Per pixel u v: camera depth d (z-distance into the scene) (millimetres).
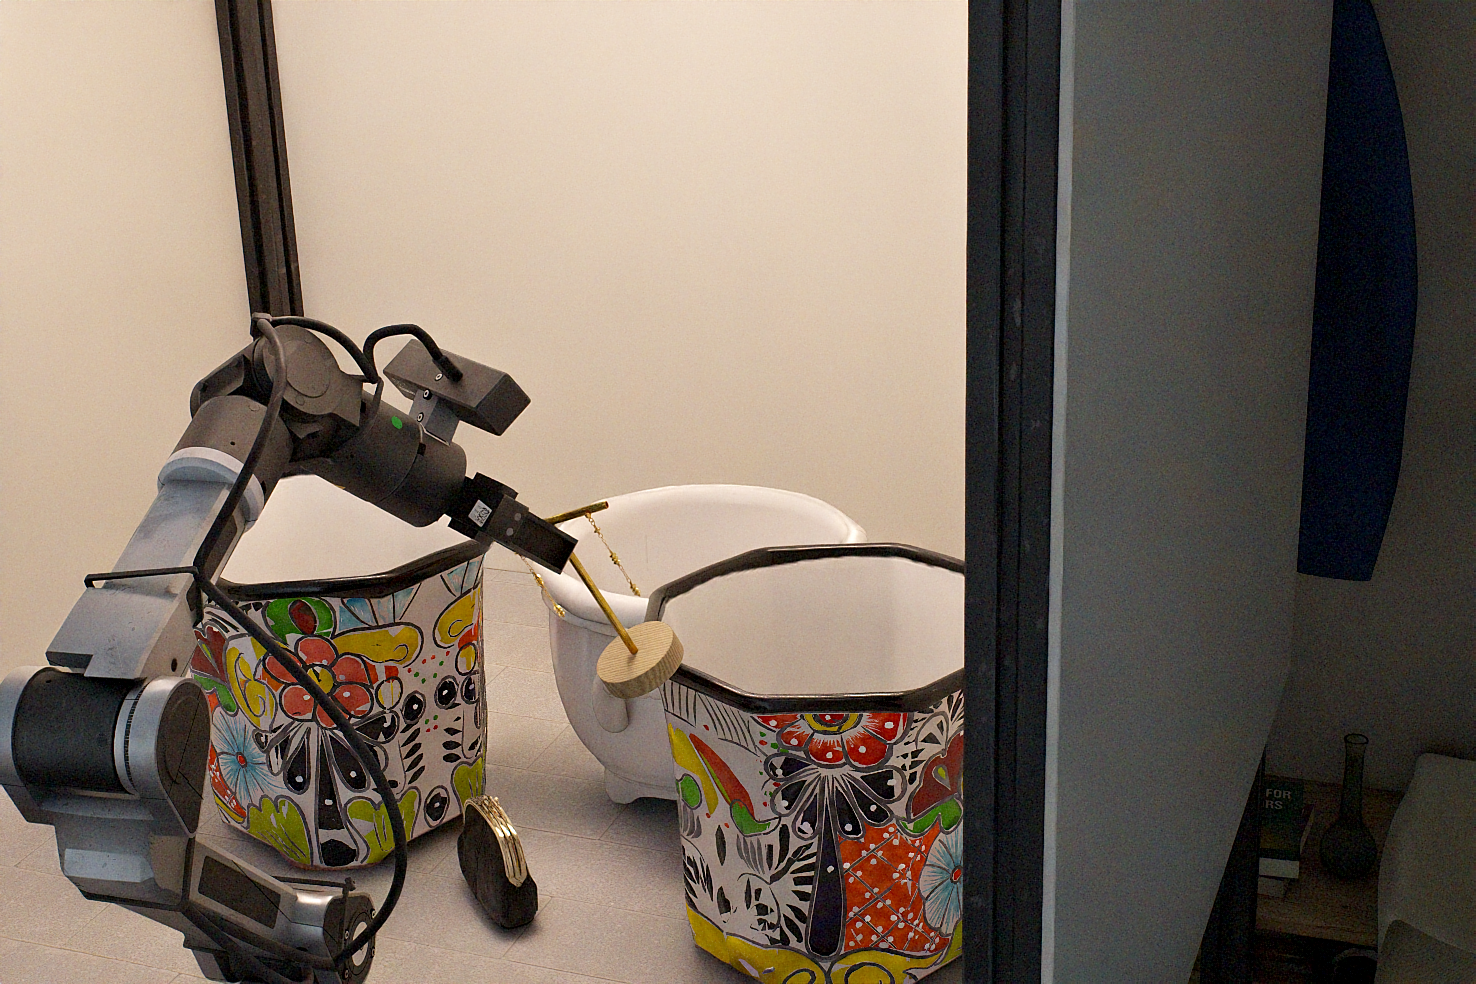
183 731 1097
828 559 1665
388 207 2204
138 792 1085
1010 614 1030
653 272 2125
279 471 1234
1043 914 1070
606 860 1752
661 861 1748
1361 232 2325
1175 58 1147
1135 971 1330
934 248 2016
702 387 2150
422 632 1693
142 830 1110
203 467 1193
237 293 2235
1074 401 991
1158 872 1379
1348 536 2430
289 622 1649
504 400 1302
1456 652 2547
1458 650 2546
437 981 1600
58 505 1999
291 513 1865
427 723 1727
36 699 1093
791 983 1535
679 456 2186
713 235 2090
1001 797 1066
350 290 2254
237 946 1160
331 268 2253
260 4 2158
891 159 2001
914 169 1997
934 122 1975
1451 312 2415
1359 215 2321
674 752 1536
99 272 2021
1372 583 2553
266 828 1739
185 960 1636
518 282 2182
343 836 1732
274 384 1183
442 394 1325
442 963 1622
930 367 2058
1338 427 2405
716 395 2148
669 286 2125
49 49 1924
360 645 1663
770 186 2052
